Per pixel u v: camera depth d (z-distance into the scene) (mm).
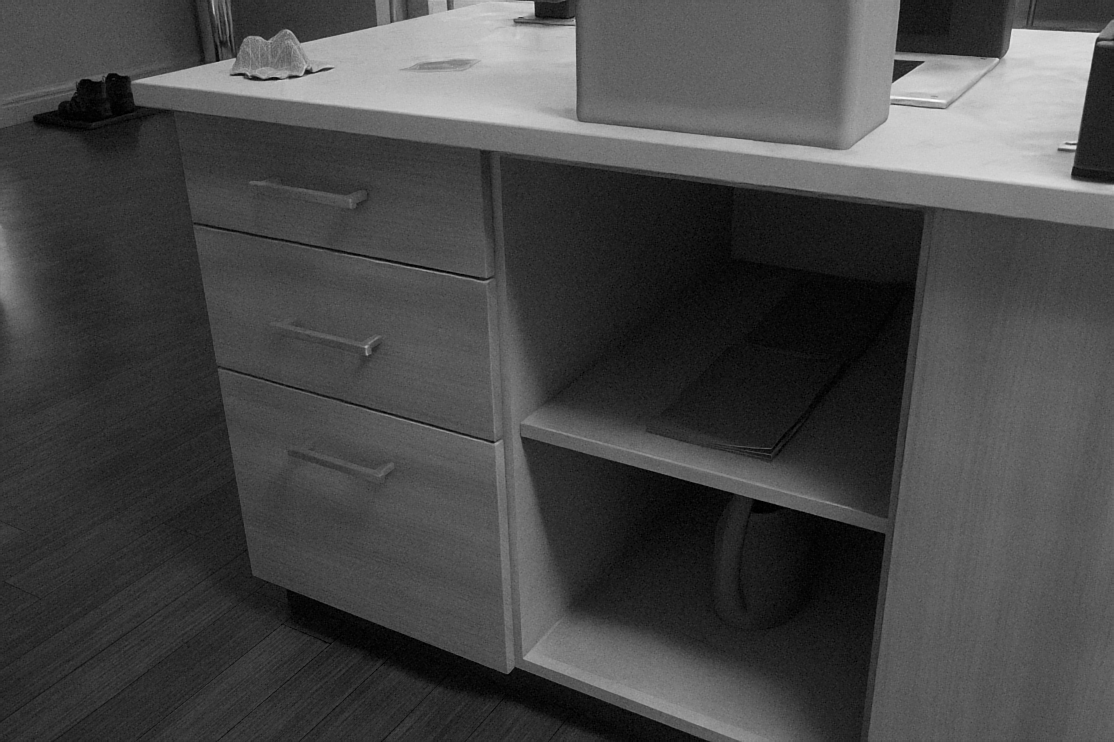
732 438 1232
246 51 1330
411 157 1184
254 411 1485
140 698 1523
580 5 1022
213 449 2153
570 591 1515
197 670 1572
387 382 1334
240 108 1243
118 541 1872
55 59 4934
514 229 1203
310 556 1545
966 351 954
